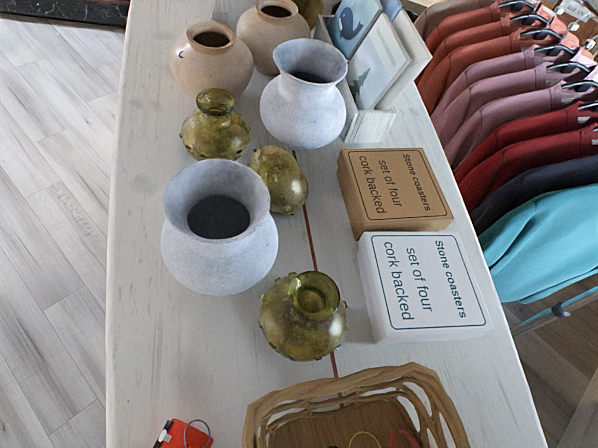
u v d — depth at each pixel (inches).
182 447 12.38
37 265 66.31
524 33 40.11
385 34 21.30
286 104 19.10
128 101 22.67
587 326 75.53
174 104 23.10
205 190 14.66
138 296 16.48
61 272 66.25
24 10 97.73
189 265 13.95
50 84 89.98
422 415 14.51
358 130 22.65
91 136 83.37
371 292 16.77
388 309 15.82
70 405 55.87
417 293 16.42
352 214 19.37
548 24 42.81
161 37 26.43
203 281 14.05
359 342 16.78
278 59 18.48
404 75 21.04
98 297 64.84
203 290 14.42
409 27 21.05
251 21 23.20
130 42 25.65
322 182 21.45
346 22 24.97
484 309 16.47
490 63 38.90
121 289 16.54
